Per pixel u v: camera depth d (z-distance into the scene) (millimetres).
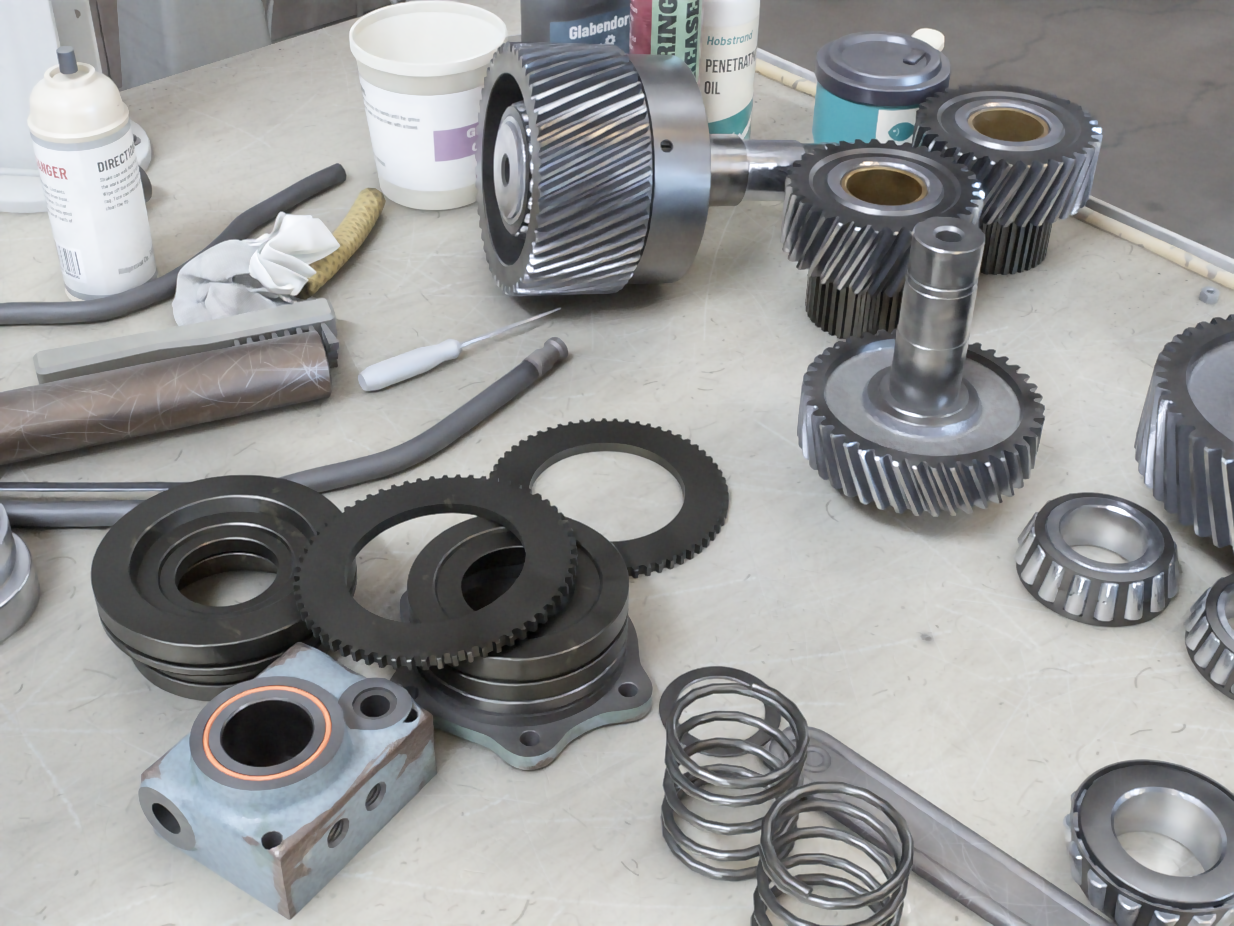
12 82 1244
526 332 1144
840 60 1241
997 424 958
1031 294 1195
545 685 820
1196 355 965
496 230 1185
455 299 1176
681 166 1086
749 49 1255
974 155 1144
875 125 1238
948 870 771
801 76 1528
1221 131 3232
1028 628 915
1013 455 927
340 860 772
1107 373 1116
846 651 898
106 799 807
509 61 1104
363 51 1201
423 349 1095
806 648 900
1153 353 1136
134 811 802
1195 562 962
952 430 946
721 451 1039
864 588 939
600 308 1170
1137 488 1017
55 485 973
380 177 1285
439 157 1243
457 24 1282
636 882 773
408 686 856
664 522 983
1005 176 1141
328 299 1174
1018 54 3507
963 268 893
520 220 1114
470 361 1114
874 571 951
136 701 860
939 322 913
